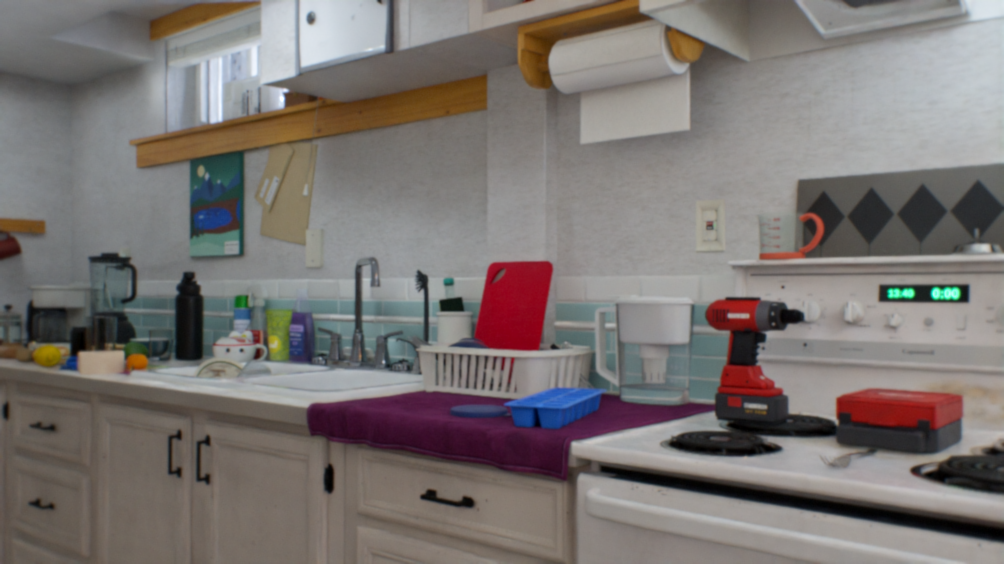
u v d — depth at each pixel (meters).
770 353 1.800
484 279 2.391
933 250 1.654
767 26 1.892
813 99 1.833
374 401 1.824
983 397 1.568
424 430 1.636
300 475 1.934
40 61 3.564
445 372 2.193
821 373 1.750
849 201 1.765
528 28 1.929
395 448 1.675
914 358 1.626
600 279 2.151
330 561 1.885
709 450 1.492
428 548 1.676
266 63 2.495
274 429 2.010
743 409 1.565
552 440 1.452
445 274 2.499
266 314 2.813
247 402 2.009
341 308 2.771
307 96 2.860
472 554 1.617
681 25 1.688
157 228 3.503
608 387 2.134
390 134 2.649
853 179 1.766
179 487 2.232
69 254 3.964
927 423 1.347
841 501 1.186
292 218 2.943
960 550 1.053
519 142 2.267
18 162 3.805
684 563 1.284
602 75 1.840
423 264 2.555
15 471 2.855
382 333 2.651
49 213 3.900
